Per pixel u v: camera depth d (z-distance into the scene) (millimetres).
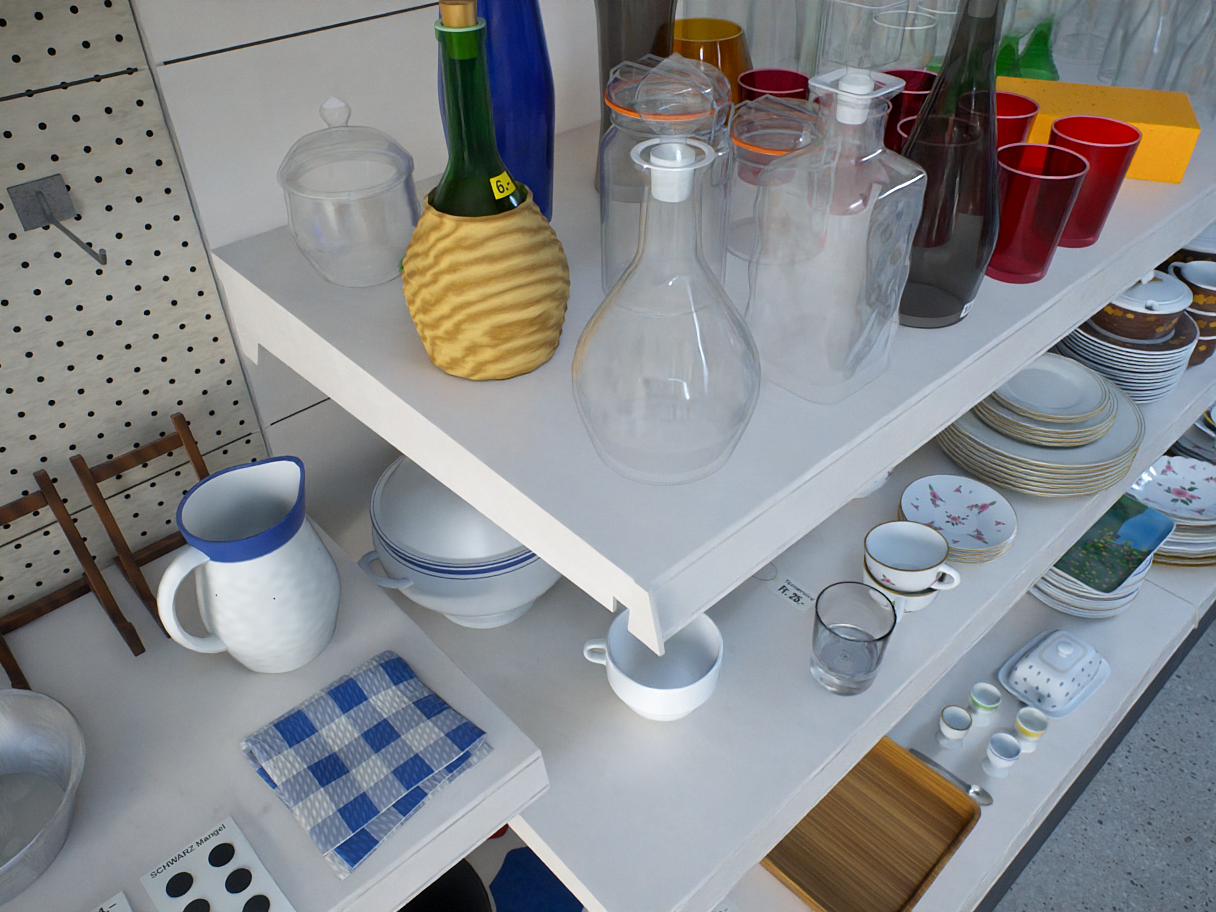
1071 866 1528
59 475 861
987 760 1491
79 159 752
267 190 871
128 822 724
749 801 913
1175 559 1785
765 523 592
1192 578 1801
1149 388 1374
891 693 1009
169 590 717
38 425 827
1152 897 1488
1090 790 1633
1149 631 1702
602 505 585
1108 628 1708
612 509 582
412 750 757
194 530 767
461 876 1089
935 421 701
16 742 746
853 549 1178
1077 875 1517
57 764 739
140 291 834
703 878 854
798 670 1034
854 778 1469
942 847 1381
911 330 740
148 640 863
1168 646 1681
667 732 974
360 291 797
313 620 793
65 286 789
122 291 823
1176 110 957
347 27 852
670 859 868
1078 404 1240
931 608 1102
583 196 943
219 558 731
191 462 888
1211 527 1767
